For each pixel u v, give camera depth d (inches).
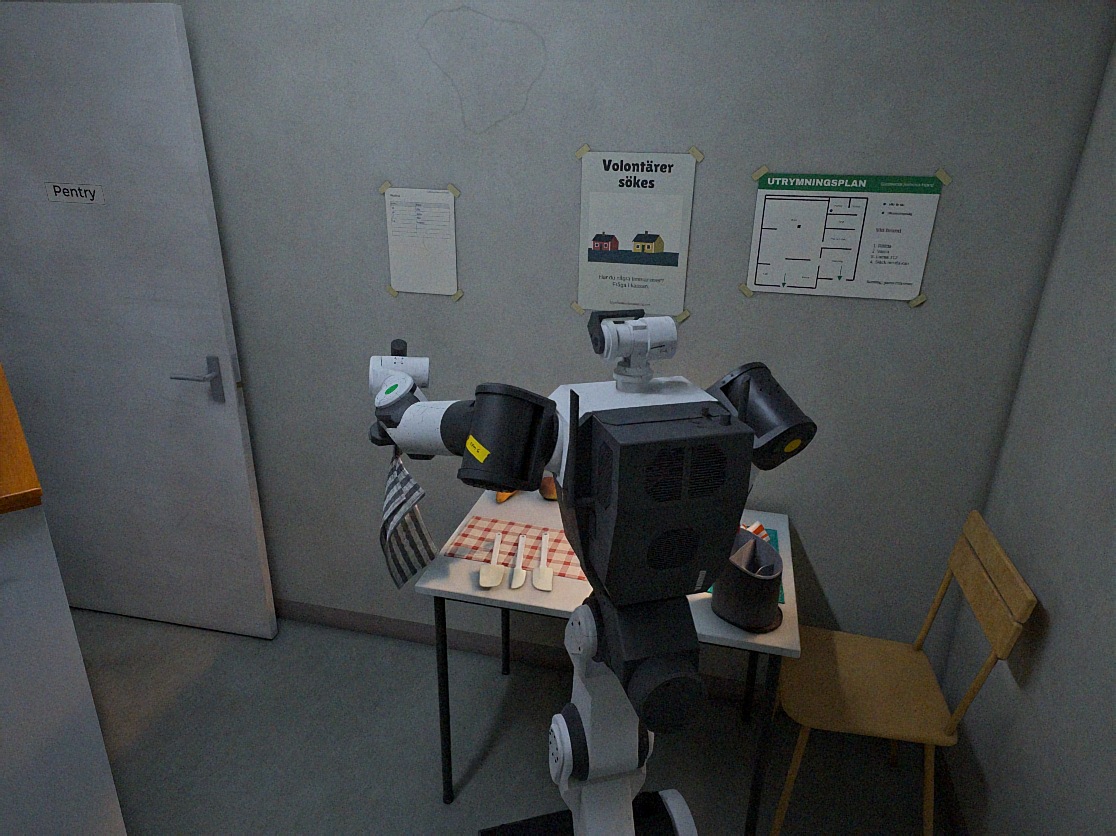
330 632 108.33
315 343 92.84
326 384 94.61
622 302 81.21
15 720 52.61
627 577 42.30
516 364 87.13
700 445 38.98
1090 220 63.33
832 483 82.87
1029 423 70.74
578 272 81.38
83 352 95.34
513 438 42.01
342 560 104.39
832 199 72.51
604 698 54.06
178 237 86.27
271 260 90.18
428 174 81.61
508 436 41.86
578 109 75.41
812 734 91.86
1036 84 65.63
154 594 108.17
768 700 66.64
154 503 101.88
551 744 58.96
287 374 95.51
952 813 80.56
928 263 72.62
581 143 76.50
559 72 74.62
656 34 71.32
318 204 86.07
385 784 83.86
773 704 66.88
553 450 43.06
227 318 89.55
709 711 94.99
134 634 107.56
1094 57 64.06
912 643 87.44
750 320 78.68
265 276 91.17
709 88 71.84
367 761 86.79
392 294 87.66
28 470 50.46
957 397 76.40
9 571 49.51
